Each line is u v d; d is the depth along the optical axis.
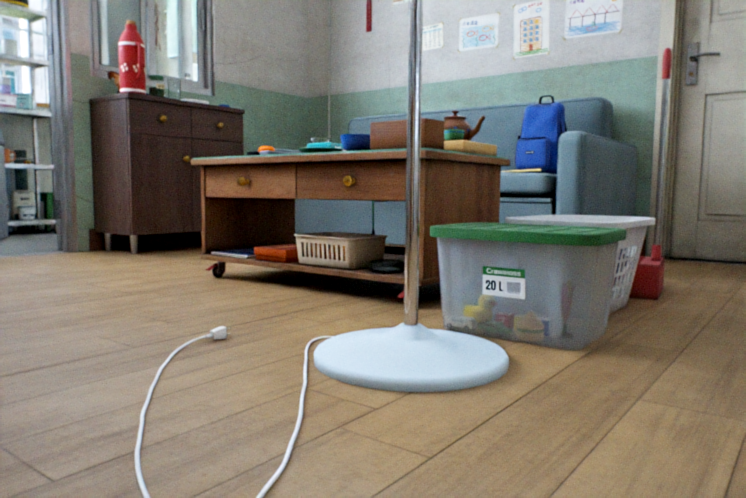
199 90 3.652
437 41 3.679
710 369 1.117
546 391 0.984
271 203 2.491
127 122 2.890
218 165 2.200
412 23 1.089
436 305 1.723
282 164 1.960
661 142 1.911
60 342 1.268
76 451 0.743
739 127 2.815
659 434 0.813
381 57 3.947
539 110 2.844
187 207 3.178
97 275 2.258
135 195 2.934
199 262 2.693
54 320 1.480
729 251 2.875
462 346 1.120
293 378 1.040
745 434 0.819
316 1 4.257
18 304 1.680
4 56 3.989
